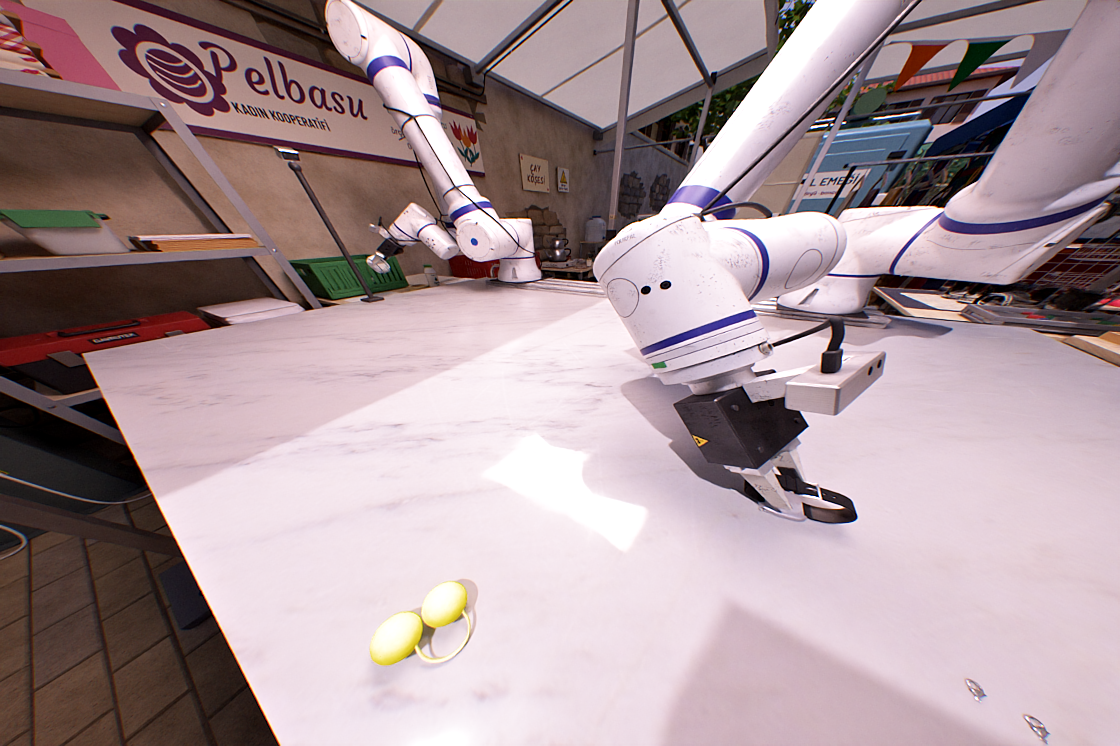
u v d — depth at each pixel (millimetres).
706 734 148
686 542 237
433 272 1422
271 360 579
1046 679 164
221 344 665
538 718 154
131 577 806
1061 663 170
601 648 179
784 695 160
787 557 226
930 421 374
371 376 511
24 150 815
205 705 586
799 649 177
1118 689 160
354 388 473
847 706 156
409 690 164
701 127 2396
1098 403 405
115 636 689
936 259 541
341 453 337
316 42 1178
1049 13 1390
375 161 1488
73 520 544
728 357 203
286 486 295
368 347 635
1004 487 281
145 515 981
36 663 648
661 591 206
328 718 155
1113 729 148
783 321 757
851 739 146
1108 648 175
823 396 153
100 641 683
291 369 541
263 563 227
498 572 219
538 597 204
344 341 671
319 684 166
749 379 223
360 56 687
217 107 1031
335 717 155
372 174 1500
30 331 930
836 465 310
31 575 818
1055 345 590
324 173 1351
